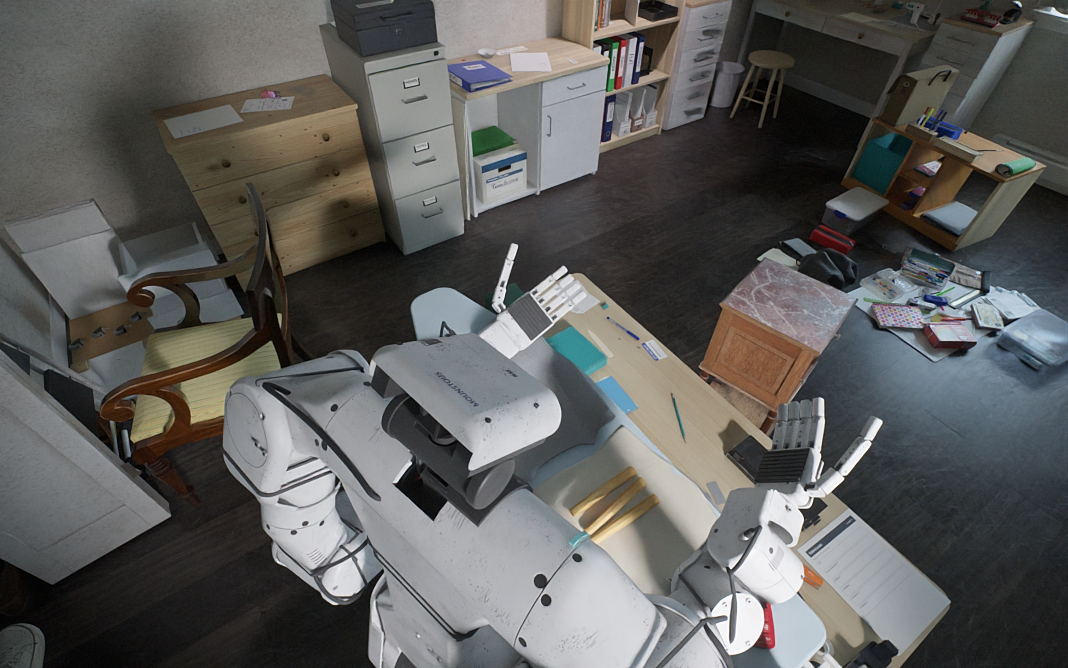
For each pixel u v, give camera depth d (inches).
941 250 116.81
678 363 70.32
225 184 90.85
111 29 83.46
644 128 151.76
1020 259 114.70
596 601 15.15
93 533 66.22
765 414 81.04
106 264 98.89
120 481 64.54
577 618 14.74
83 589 66.73
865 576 51.35
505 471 15.96
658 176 138.44
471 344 17.20
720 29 143.24
